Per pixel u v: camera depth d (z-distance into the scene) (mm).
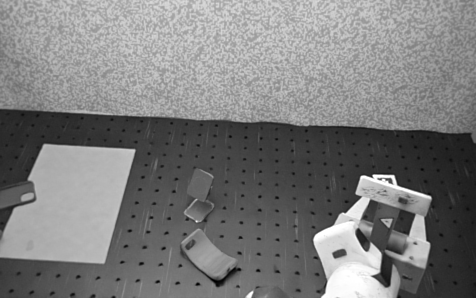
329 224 1342
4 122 1591
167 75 1504
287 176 1461
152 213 1351
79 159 1485
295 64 1448
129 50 1436
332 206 1386
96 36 1409
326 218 1356
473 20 1314
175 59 1457
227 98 1559
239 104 1568
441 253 1287
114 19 1361
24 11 1358
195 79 1500
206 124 1611
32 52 1460
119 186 1415
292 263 1253
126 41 1413
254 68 1460
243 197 1400
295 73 1472
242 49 1411
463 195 1433
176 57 1450
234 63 1452
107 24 1376
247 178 1451
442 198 1418
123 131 1589
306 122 1612
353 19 1324
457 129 1603
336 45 1388
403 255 661
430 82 1471
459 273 1246
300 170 1479
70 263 1235
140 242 1285
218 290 1194
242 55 1426
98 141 1542
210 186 1273
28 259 1240
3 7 1354
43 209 1350
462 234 1331
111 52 1446
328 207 1383
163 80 1519
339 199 1405
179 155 1515
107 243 1279
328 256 640
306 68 1452
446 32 1339
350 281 592
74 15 1367
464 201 1412
